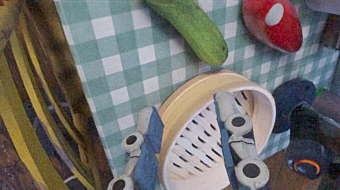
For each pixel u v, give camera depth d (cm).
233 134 12.9
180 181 47.6
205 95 34.5
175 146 42.2
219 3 34.2
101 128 34.7
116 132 36.4
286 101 52.7
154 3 26.3
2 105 17.9
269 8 32.8
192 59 36.8
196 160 47.6
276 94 51.5
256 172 10.6
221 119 13.9
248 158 11.3
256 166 10.8
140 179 12.7
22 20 36.0
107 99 32.9
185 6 27.2
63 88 60.4
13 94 20.8
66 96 62.1
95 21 27.1
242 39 40.0
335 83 63.7
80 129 59.6
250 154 12.1
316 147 42.3
